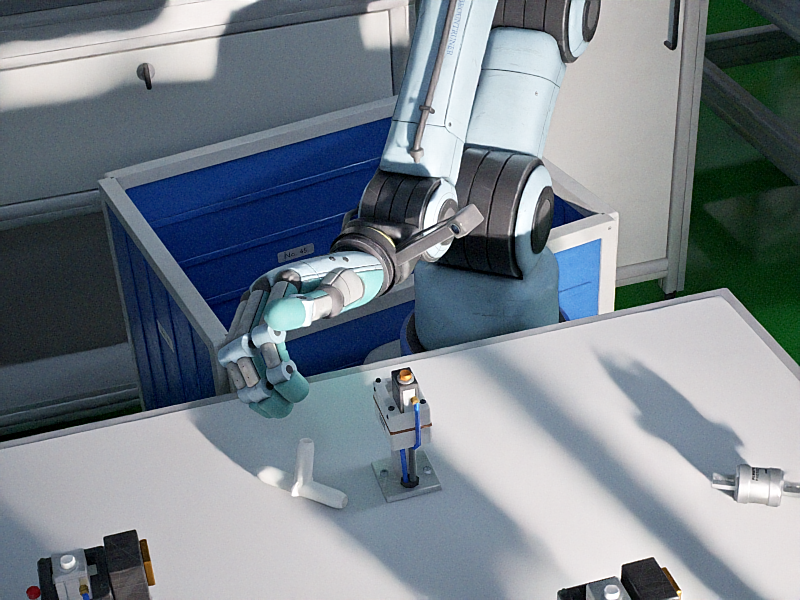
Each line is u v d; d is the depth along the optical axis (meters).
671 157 2.519
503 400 1.116
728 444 1.057
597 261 1.760
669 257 2.639
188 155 1.937
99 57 1.972
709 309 1.211
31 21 1.914
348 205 2.105
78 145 2.036
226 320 2.104
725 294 1.230
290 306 1.002
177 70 2.017
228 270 2.060
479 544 0.979
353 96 2.123
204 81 2.039
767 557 0.955
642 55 2.382
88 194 2.082
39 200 2.067
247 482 1.047
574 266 1.745
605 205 1.764
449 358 1.168
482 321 1.448
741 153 3.279
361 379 1.149
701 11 2.361
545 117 1.459
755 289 2.791
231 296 2.083
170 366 1.827
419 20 1.239
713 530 0.979
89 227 2.736
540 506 1.009
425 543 0.982
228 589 0.954
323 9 2.030
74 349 2.383
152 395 2.017
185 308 1.622
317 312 1.034
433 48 1.221
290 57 2.058
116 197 1.844
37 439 1.104
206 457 1.074
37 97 1.977
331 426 1.099
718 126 3.402
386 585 0.950
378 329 1.641
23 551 0.996
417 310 1.503
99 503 1.035
